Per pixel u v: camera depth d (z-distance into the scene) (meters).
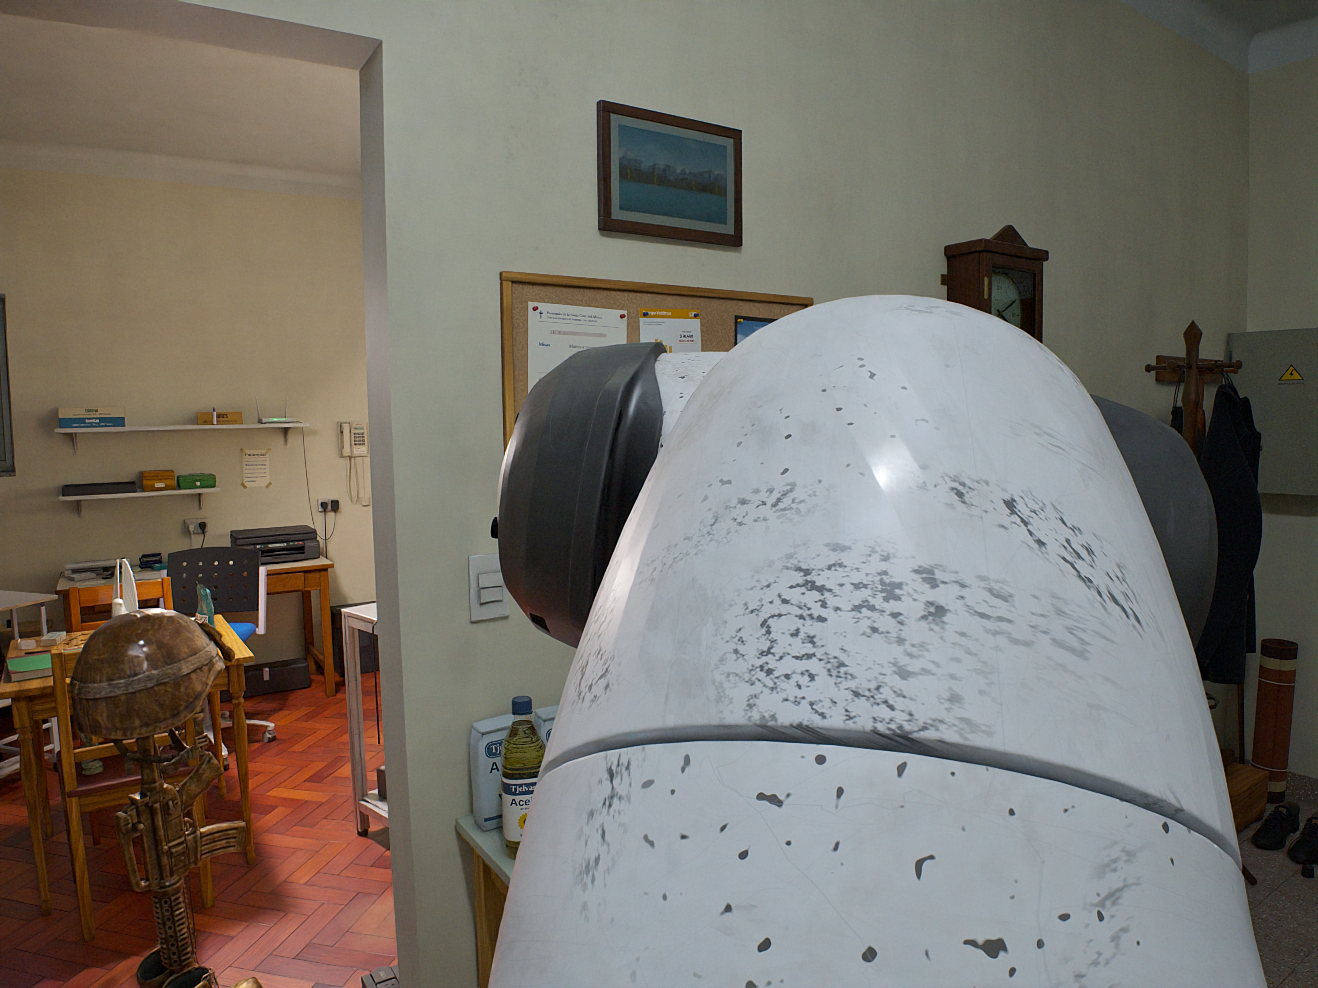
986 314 0.156
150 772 1.660
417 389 1.460
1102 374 2.645
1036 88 2.368
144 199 4.432
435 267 1.462
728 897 0.089
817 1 1.895
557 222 1.582
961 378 0.135
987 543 0.112
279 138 4.249
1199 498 0.223
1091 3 2.504
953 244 2.154
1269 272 3.137
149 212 4.450
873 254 2.043
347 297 5.061
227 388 4.733
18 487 4.210
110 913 2.510
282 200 4.818
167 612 1.665
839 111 1.953
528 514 0.235
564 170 1.582
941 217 2.172
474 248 1.498
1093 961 0.083
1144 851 0.091
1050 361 0.150
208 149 4.373
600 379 0.242
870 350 0.143
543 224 1.567
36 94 3.495
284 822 3.139
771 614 0.110
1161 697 0.106
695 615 0.116
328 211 4.963
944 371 0.136
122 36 3.006
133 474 4.501
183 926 1.704
